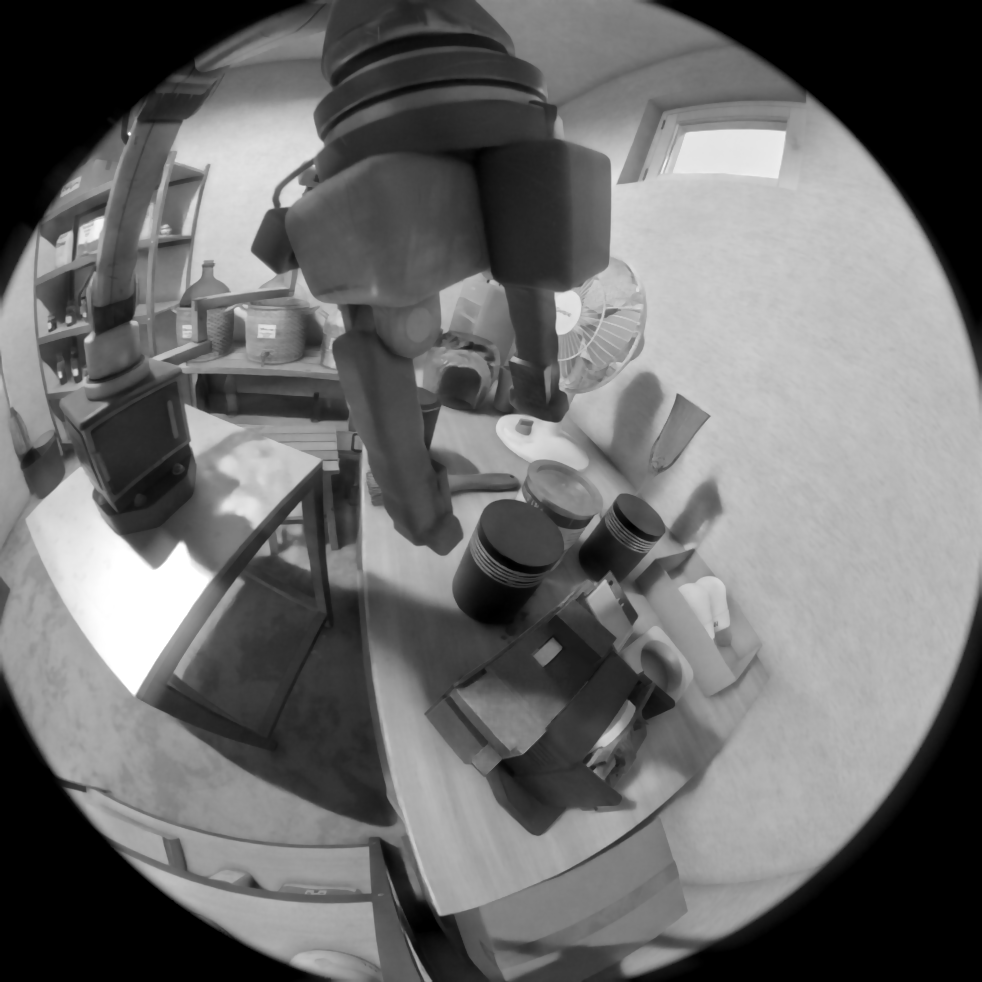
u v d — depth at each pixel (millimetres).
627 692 156
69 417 146
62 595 131
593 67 352
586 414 792
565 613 185
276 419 1382
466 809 139
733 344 399
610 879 182
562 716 137
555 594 334
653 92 295
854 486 210
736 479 413
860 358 177
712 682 250
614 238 641
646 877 171
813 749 151
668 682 263
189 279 920
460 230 51
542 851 115
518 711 132
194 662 644
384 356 70
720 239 364
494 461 522
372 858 304
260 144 597
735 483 415
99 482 206
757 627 337
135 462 266
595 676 162
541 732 123
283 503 475
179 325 831
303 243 52
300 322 1127
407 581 290
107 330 155
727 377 421
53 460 554
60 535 173
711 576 358
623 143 502
